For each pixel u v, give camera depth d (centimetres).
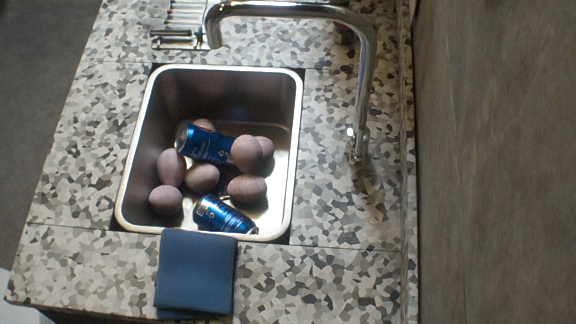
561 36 33.4
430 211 76.6
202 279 87.3
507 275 41.7
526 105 39.8
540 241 35.4
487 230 48.2
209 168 110.8
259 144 109.6
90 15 249.8
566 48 32.6
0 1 258.9
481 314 47.8
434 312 68.4
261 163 115.0
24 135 217.7
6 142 216.4
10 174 208.8
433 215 74.2
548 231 34.2
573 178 30.9
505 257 42.6
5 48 242.5
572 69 31.7
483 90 52.2
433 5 82.0
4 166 210.8
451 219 63.1
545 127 35.8
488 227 48.0
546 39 36.0
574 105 31.2
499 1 47.5
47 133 217.7
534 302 35.5
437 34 77.9
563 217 32.0
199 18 117.8
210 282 87.1
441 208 69.2
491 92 49.4
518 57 42.0
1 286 138.0
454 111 64.8
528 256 37.5
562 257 31.7
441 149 71.5
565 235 31.5
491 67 49.6
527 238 38.0
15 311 134.5
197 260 88.2
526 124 39.6
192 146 108.9
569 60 32.1
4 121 221.7
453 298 58.9
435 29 79.7
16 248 193.2
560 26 33.6
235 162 109.6
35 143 215.6
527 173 38.9
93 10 251.3
